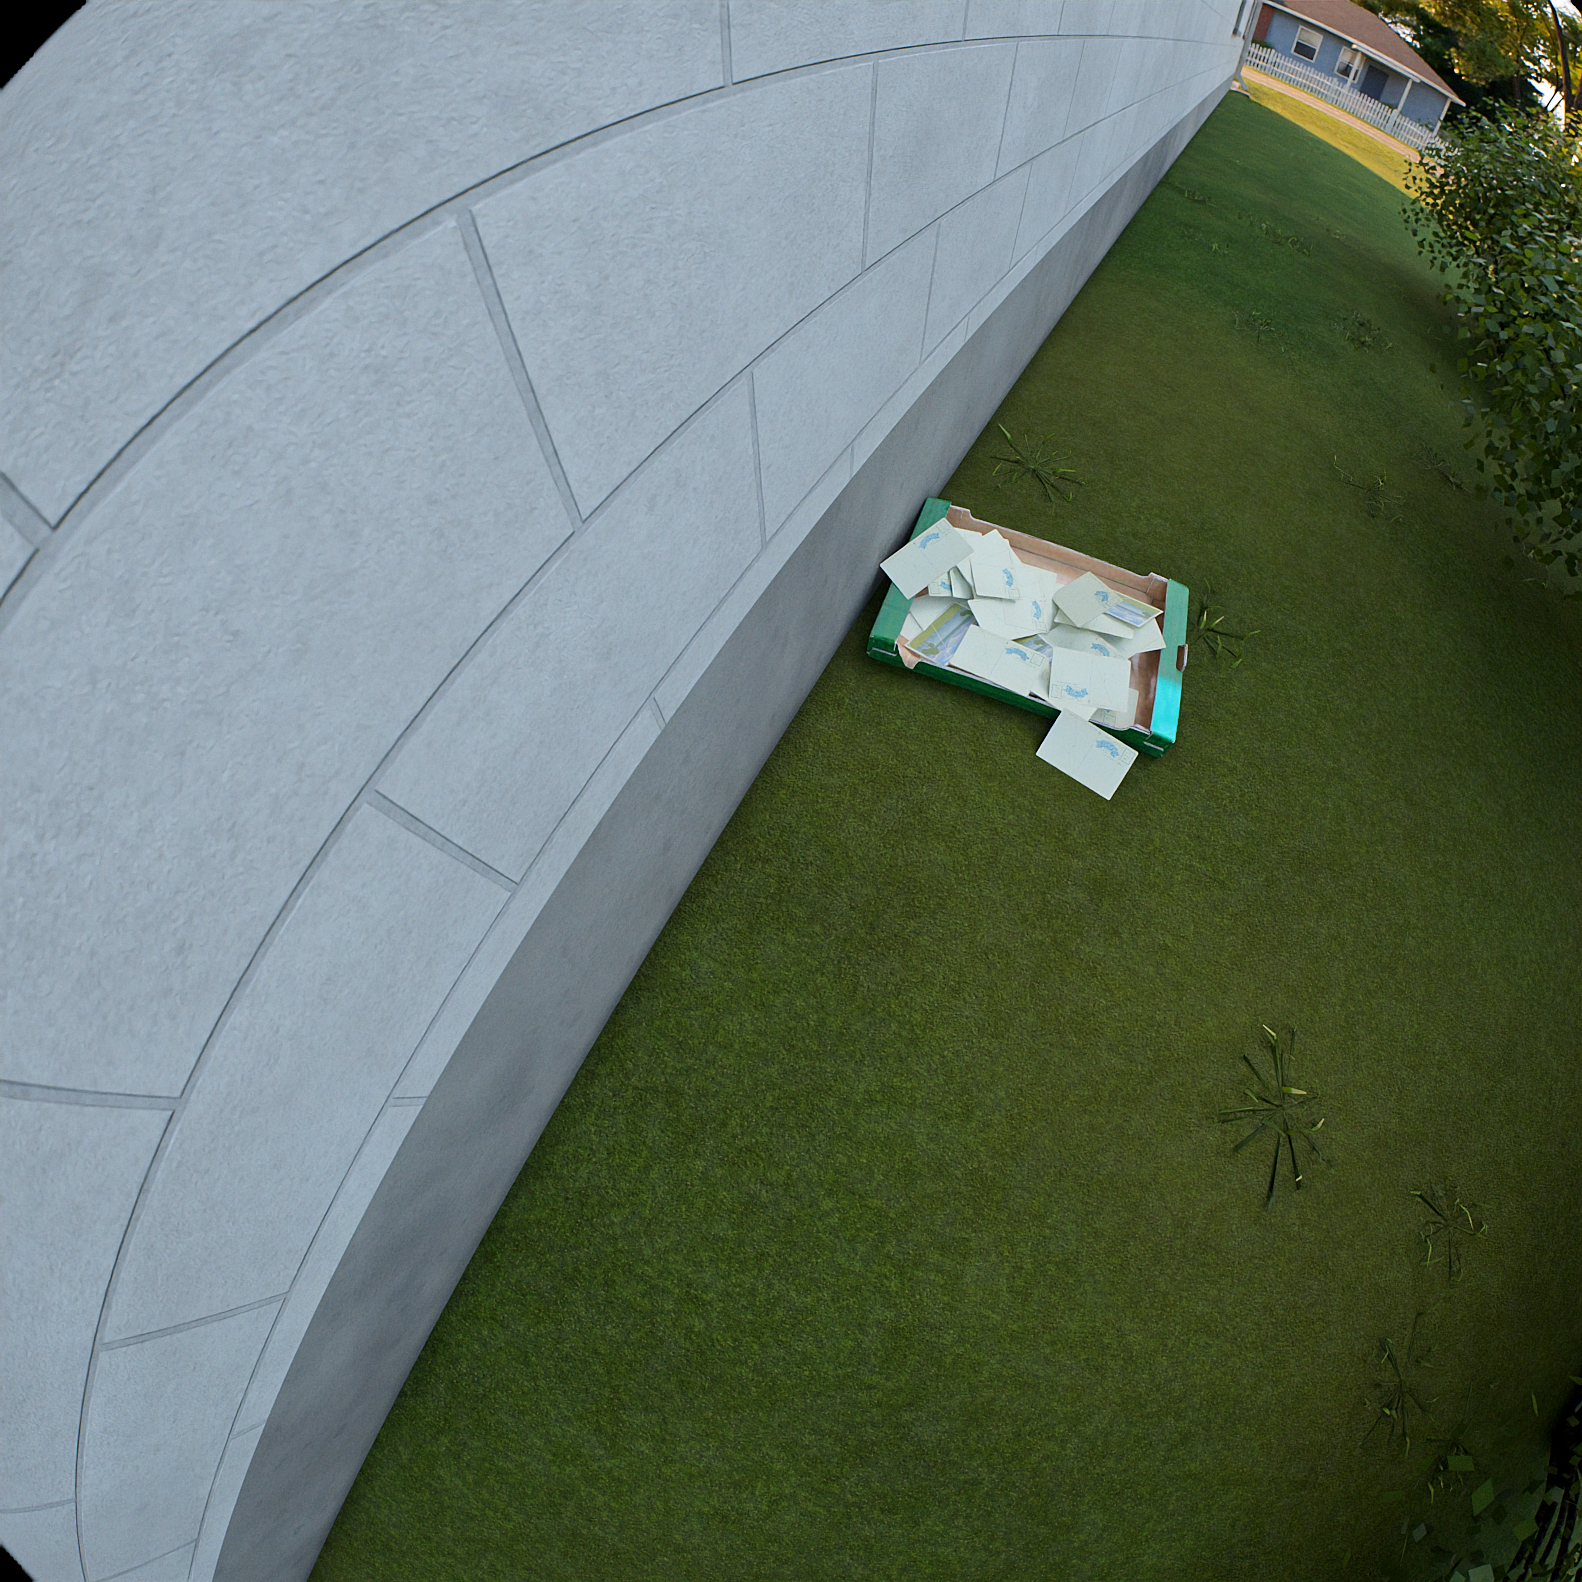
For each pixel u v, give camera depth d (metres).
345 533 0.226
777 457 0.552
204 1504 0.243
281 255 0.135
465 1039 0.505
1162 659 1.006
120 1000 0.191
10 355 0.069
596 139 0.211
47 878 0.147
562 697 0.437
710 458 0.458
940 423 0.980
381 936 0.358
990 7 0.368
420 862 0.368
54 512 0.110
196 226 0.101
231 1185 0.281
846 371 0.583
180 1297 0.243
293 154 0.112
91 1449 0.137
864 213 0.444
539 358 0.270
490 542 0.308
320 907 0.300
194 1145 0.248
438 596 0.293
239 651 0.203
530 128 0.181
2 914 0.129
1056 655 0.997
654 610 0.496
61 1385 0.132
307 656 0.236
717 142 0.270
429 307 0.202
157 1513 0.180
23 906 0.138
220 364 0.140
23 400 0.081
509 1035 0.582
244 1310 0.306
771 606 0.716
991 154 0.581
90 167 0.053
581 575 0.392
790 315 0.444
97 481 0.120
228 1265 0.286
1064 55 0.569
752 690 0.789
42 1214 0.147
